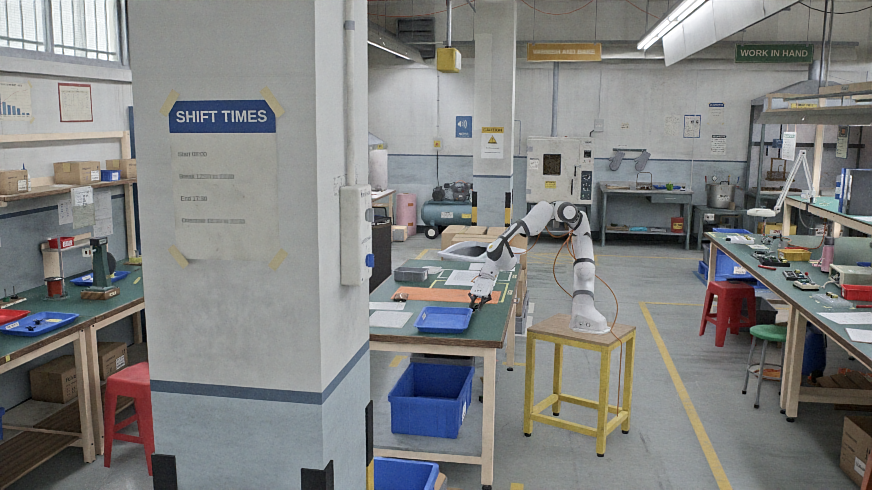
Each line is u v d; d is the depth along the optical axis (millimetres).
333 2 1359
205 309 1385
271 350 1377
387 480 2397
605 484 3440
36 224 4118
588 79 10332
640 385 4749
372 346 3343
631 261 8988
